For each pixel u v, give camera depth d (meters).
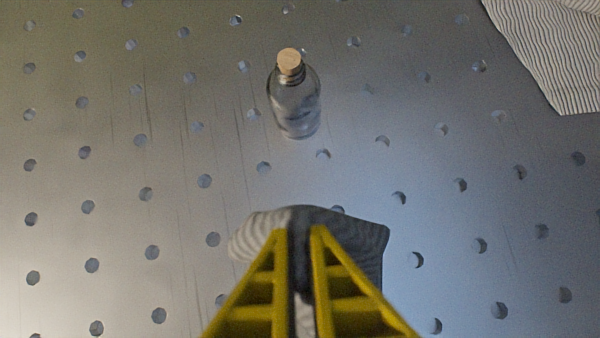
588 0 0.337
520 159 0.326
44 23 0.390
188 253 0.321
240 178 0.335
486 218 0.315
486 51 0.355
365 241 0.152
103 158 0.347
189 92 0.360
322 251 0.099
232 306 0.085
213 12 0.382
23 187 0.344
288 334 0.079
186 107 0.356
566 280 0.299
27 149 0.354
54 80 0.371
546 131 0.332
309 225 0.113
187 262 0.319
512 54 0.352
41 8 0.395
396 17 0.369
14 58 0.381
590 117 0.333
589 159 0.323
